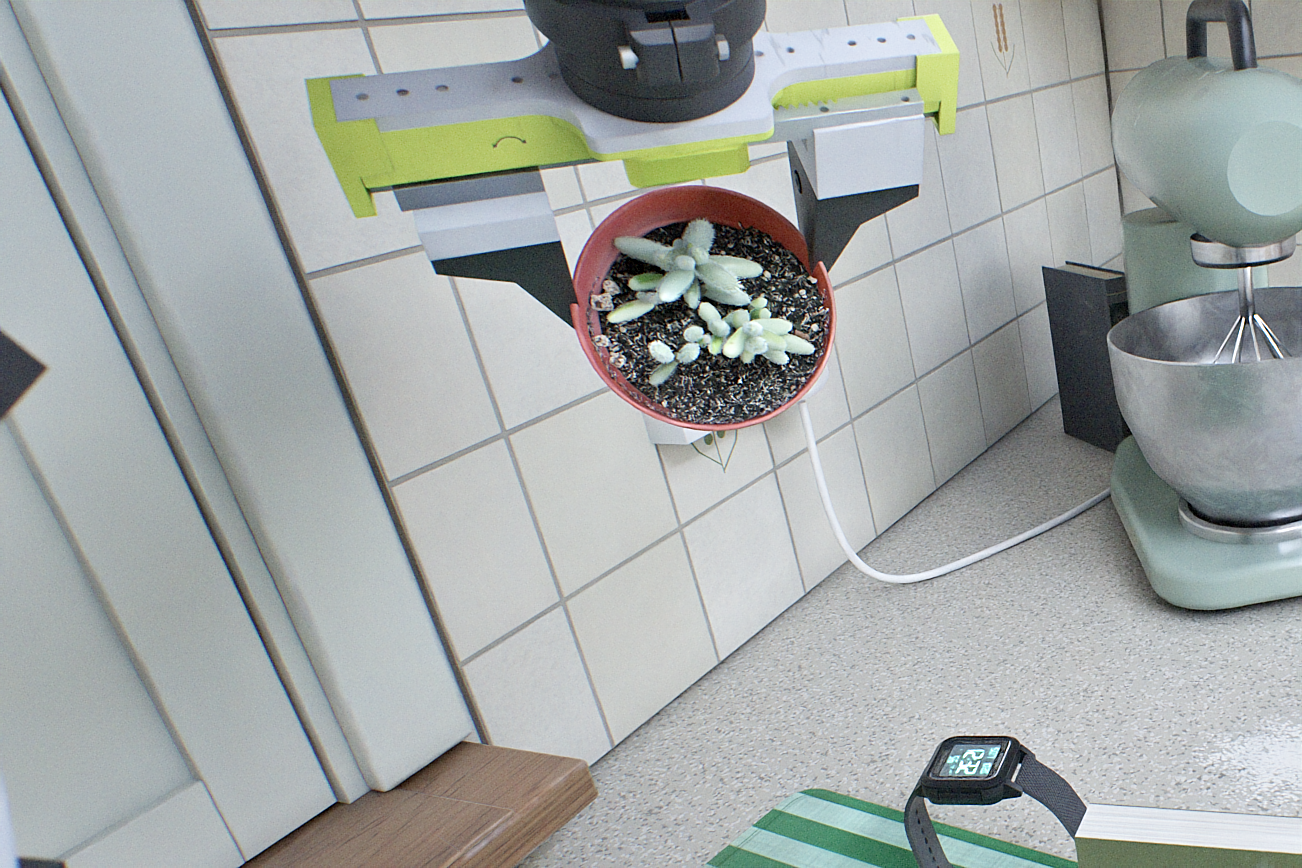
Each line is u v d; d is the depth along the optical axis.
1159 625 0.872
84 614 0.525
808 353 0.445
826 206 0.412
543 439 0.726
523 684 0.722
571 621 0.756
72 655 0.522
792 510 0.956
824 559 1.000
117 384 0.525
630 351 0.430
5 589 0.499
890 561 1.025
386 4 0.619
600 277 0.428
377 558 0.623
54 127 0.495
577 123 0.346
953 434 1.189
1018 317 1.310
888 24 0.394
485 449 0.689
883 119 0.392
